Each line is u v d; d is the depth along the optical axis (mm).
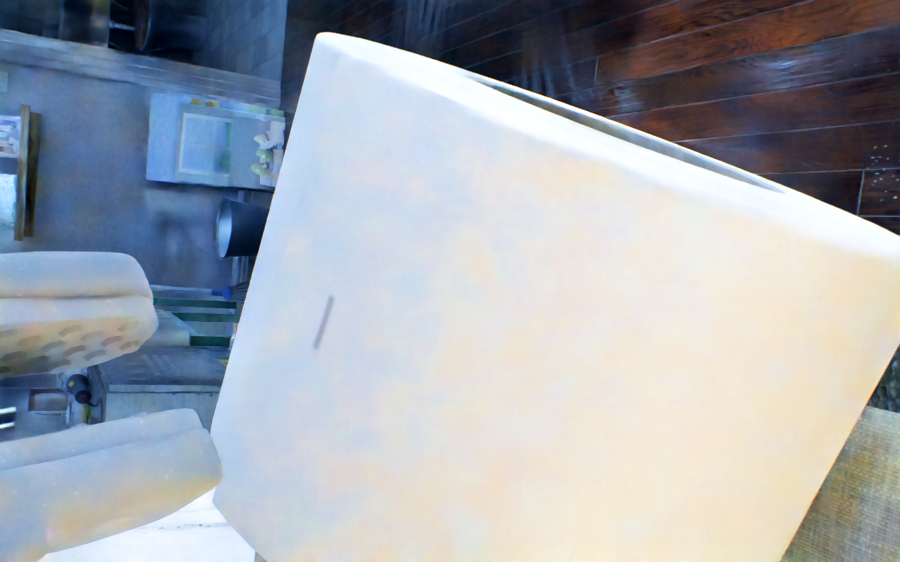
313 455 163
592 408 142
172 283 3912
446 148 140
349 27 3183
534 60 1985
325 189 158
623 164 131
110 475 92
